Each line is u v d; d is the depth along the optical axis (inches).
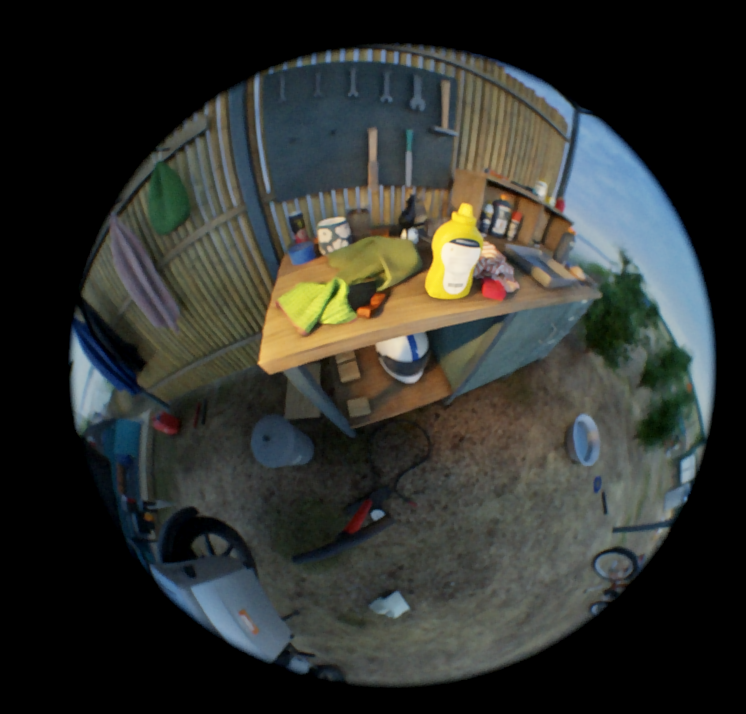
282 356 10.60
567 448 34.41
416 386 37.62
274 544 22.43
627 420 34.72
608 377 47.84
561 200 18.63
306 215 21.91
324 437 38.43
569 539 18.29
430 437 39.12
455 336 30.93
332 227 14.75
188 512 10.61
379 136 11.81
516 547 22.12
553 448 35.32
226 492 26.98
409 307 13.08
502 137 11.73
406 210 16.59
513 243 26.70
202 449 31.64
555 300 16.80
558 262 20.67
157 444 26.26
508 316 17.86
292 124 6.15
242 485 29.23
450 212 25.41
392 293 13.99
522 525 25.35
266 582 14.62
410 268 14.90
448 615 12.40
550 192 22.36
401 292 14.09
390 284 13.74
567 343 57.22
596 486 25.12
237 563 7.99
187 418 35.63
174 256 12.29
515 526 25.60
